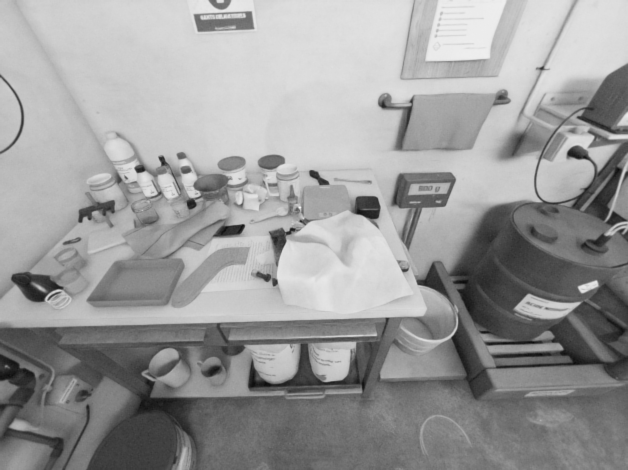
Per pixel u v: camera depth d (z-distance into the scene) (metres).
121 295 0.666
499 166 1.146
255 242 0.804
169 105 0.950
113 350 1.073
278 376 1.062
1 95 0.704
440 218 1.349
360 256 0.702
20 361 0.720
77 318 0.622
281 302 0.639
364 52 0.849
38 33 0.796
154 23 0.787
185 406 1.209
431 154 1.102
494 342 1.376
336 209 0.890
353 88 0.923
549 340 1.316
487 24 0.792
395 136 1.046
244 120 0.992
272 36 0.816
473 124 0.918
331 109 0.971
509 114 0.992
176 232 0.806
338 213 0.873
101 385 1.005
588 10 0.780
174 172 1.139
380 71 0.888
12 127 0.729
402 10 0.777
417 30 0.802
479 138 1.057
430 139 0.952
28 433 0.703
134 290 0.677
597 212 1.261
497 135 1.049
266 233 0.835
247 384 1.182
